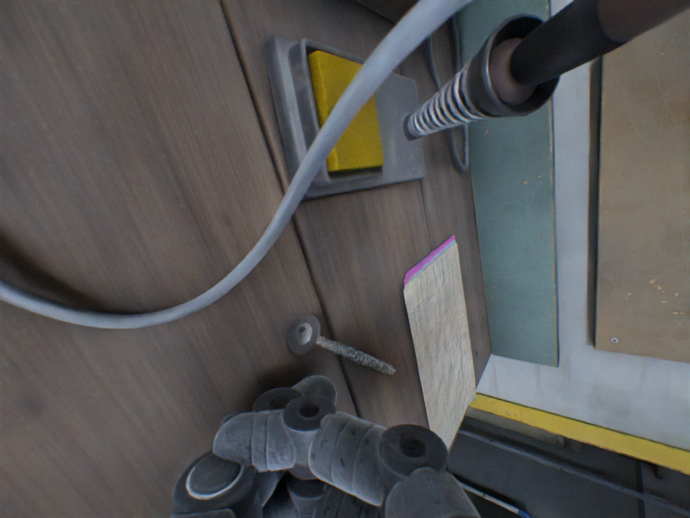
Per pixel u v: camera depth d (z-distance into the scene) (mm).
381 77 58
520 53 121
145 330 119
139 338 118
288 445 112
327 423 113
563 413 490
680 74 267
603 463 1522
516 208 384
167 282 125
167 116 123
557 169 358
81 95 103
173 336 127
